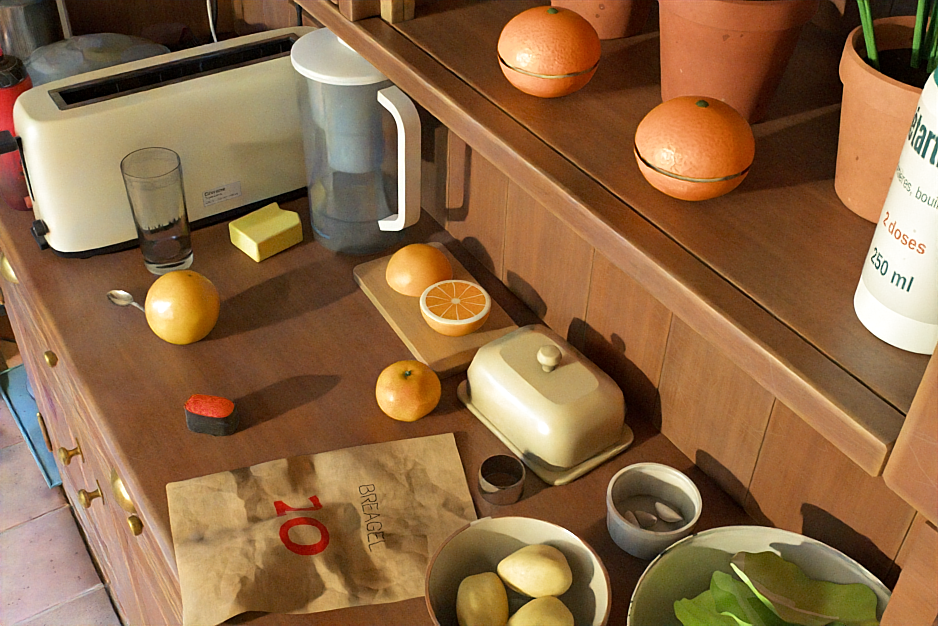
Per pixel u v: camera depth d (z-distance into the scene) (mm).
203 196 1294
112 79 1238
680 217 549
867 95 506
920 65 537
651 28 724
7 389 2368
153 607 1374
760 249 529
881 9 689
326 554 933
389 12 713
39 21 1492
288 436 1057
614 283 1056
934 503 416
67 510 2115
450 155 1259
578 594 889
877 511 847
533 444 1016
